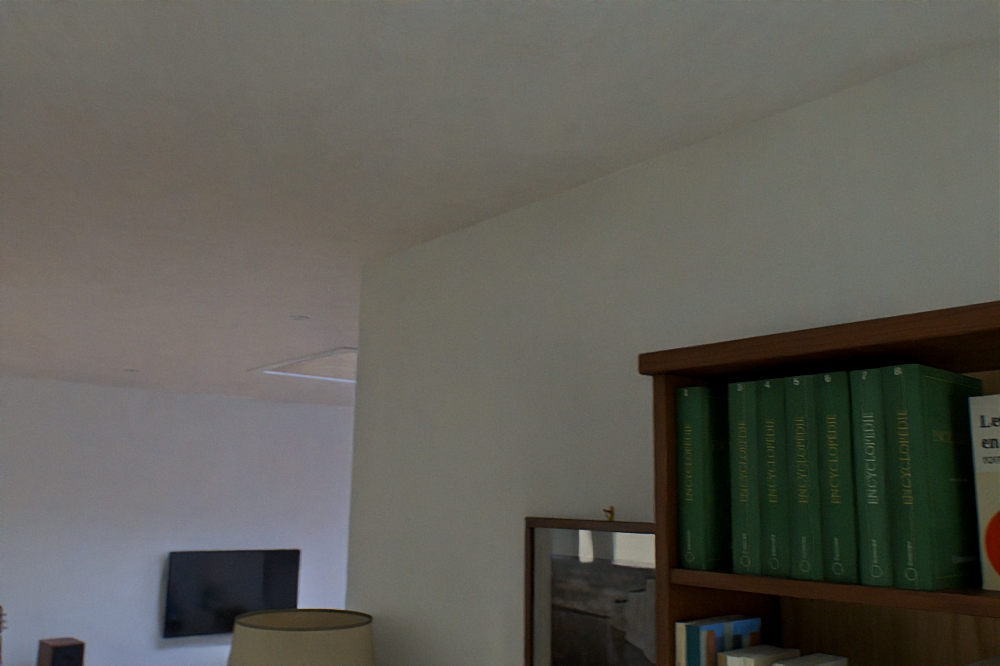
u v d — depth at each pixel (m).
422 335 2.193
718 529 1.148
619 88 1.371
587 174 1.743
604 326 1.697
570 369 1.755
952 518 0.943
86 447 5.449
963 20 1.148
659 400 1.185
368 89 1.391
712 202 1.531
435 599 1.998
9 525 5.103
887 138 1.288
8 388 5.201
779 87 1.354
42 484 5.253
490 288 2.000
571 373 1.751
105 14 1.176
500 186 1.821
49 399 5.345
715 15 1.155
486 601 1.857
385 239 2.220
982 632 1.070
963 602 0.851
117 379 5.254
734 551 1.087
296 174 1.773
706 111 1.446
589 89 1.377
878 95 1.309
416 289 2.245
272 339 3.733
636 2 1.129
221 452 6.025
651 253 1.627
